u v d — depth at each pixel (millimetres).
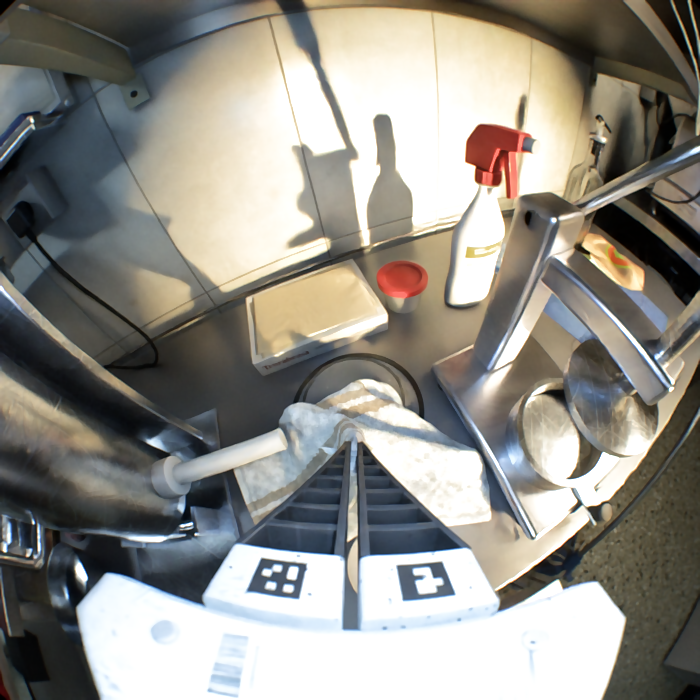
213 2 92
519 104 322
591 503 179
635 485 663
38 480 84
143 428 251
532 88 290
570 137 397
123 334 421
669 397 232
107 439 167
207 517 240
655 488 610
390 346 373
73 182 191
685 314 70
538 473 192
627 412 124
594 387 142
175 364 420
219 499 272
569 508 189
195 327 466
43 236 208
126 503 159
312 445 251
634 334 104
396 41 212
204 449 312
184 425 290
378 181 408
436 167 415
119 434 192
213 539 243
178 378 400
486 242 293
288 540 75
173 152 248
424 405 316
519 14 140
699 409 273
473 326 371
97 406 194
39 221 165
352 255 517
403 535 75
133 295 378
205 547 237
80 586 177
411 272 378
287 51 196
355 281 409
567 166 473
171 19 89
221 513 261
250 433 327
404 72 257
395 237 475
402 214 479
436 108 318
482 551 209
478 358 307
